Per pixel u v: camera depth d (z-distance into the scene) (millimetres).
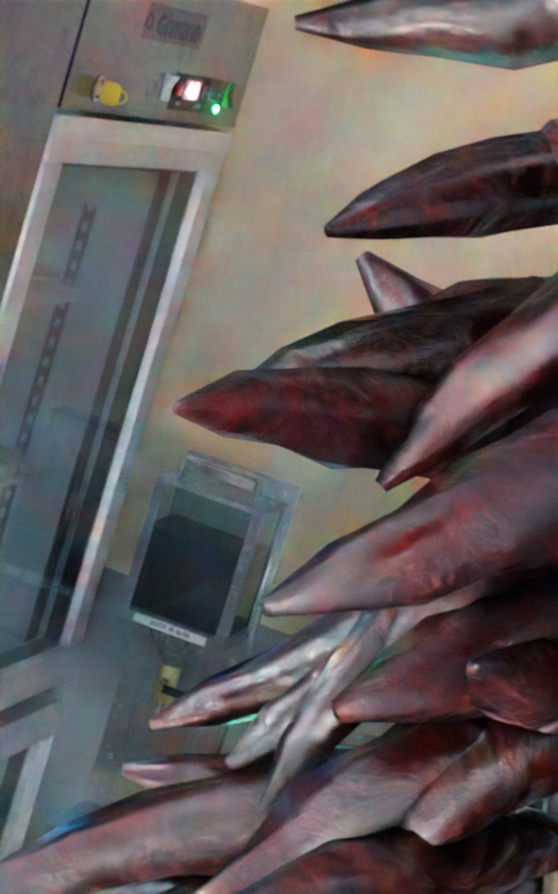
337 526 3391
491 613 519
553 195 520
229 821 580
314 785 528
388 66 3321
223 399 496
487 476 474
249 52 3145
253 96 3376
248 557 3298
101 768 3505
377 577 456
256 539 3297
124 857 581
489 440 541
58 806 3539
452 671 508
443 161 510
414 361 536
